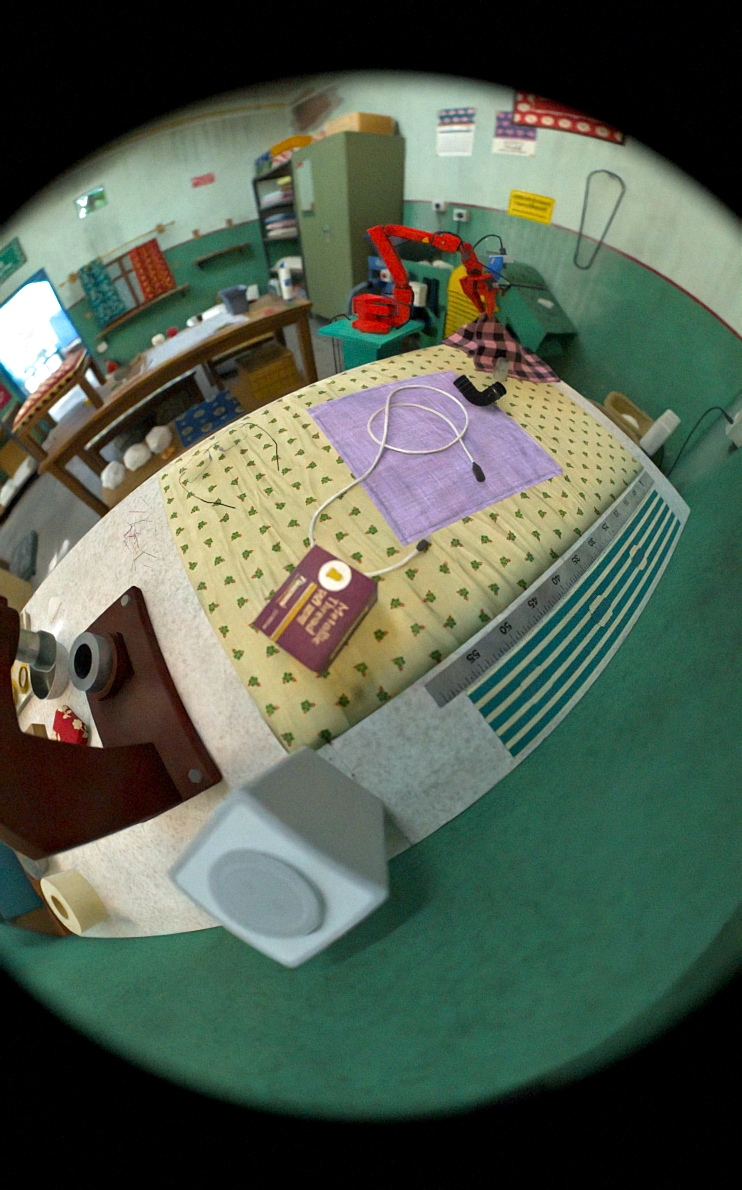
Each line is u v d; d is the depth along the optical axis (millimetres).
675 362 619
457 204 682
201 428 1287
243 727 274
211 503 364
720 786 55
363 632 306
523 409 431
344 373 461
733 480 235
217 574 329
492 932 84
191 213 778
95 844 200
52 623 309
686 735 105
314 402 429
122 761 182
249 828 113
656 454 1062
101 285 875
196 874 100
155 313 1640
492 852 159
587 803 137
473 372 468
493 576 325
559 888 88
